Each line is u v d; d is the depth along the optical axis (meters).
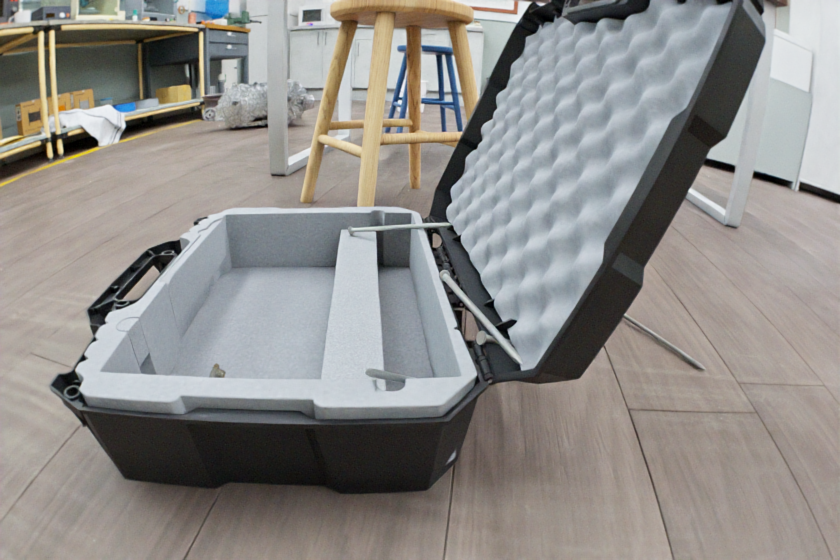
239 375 0.418
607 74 0.319
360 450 0.290
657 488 0.324
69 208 0.979
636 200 0.222
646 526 0.290
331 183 1.172
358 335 0.389
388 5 0.647
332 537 0.286
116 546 0.244
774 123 2.118
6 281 0.590
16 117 1.790
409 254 0.658
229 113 2.177
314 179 0.974
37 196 1.122
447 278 0.422
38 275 0.618
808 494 0.285
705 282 0.724
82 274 0.630
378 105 0.712
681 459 0.352
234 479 0.315
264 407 0.276
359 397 0.279
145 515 0.275
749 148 0.982
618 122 0.287
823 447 0.336
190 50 2.965
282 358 0.449
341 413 0.273
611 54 0.326
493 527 0.299
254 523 0.288
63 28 1.538
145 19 2.230
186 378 0.280
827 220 1.531
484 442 0.381
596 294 0.245
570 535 0.290
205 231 0.541
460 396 0.297
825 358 0.495
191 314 0.497
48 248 0.728
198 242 0.505
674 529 0.284
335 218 0.620
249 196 1.045
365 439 0.284
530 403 0.429
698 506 0.301
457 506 0.317
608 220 0.279
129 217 0.899
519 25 0.524
